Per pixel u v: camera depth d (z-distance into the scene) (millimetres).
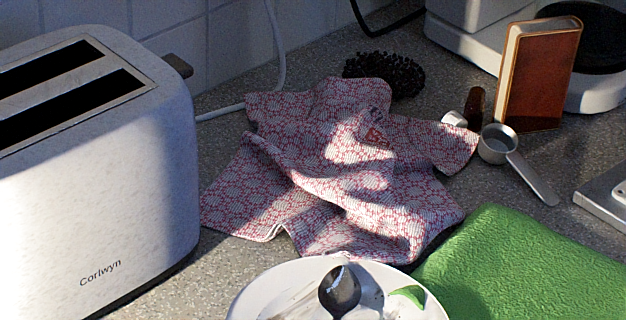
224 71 1330
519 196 1209
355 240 1122
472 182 1223
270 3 1269
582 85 1307
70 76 1000
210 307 1066
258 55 1358
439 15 1397
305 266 1088
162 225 1042
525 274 1106
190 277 1095
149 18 1208
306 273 1083
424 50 1414
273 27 1284
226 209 1167
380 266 1091
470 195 1207
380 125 1247
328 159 1217
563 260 1123
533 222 1163
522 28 1221
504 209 1169
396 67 1367
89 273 1003
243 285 1090
